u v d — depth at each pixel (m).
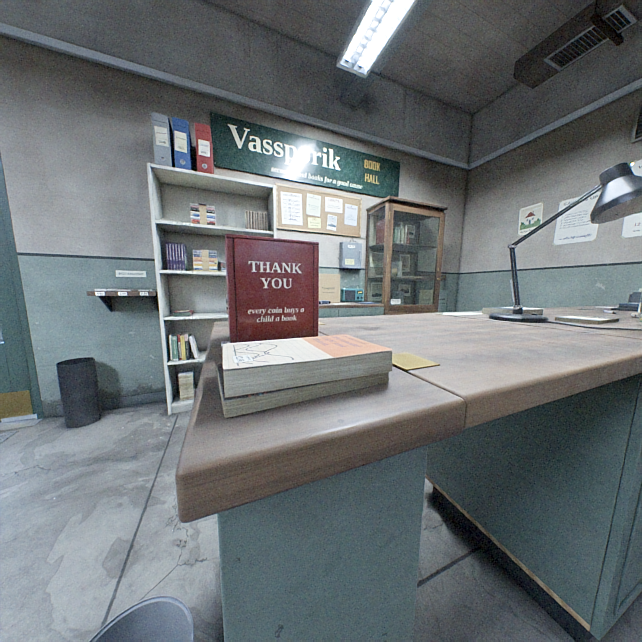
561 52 1.809
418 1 1.545
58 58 1.612
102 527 1.003
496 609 0.755
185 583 0.815
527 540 0.771
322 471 0.178
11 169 1.596
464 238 3.245
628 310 1.289
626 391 0.565
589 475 0.630
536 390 0.291
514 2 1.863
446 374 0.306
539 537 0.740
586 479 0.636
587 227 2.153
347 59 1.763
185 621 0.554
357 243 2.578
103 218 1.809
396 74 2.495
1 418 1.745
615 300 2.020
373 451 0.195
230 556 0.191
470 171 3.126
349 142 2.478
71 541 0.947
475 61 2.347
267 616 0.212
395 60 2.343
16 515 1.053
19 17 1.524
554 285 2.387
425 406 0.220
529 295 2.585
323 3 1.879
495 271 2.896
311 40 2.160
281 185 2.259
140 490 1.187
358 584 0.251
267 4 1.889
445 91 2.704
